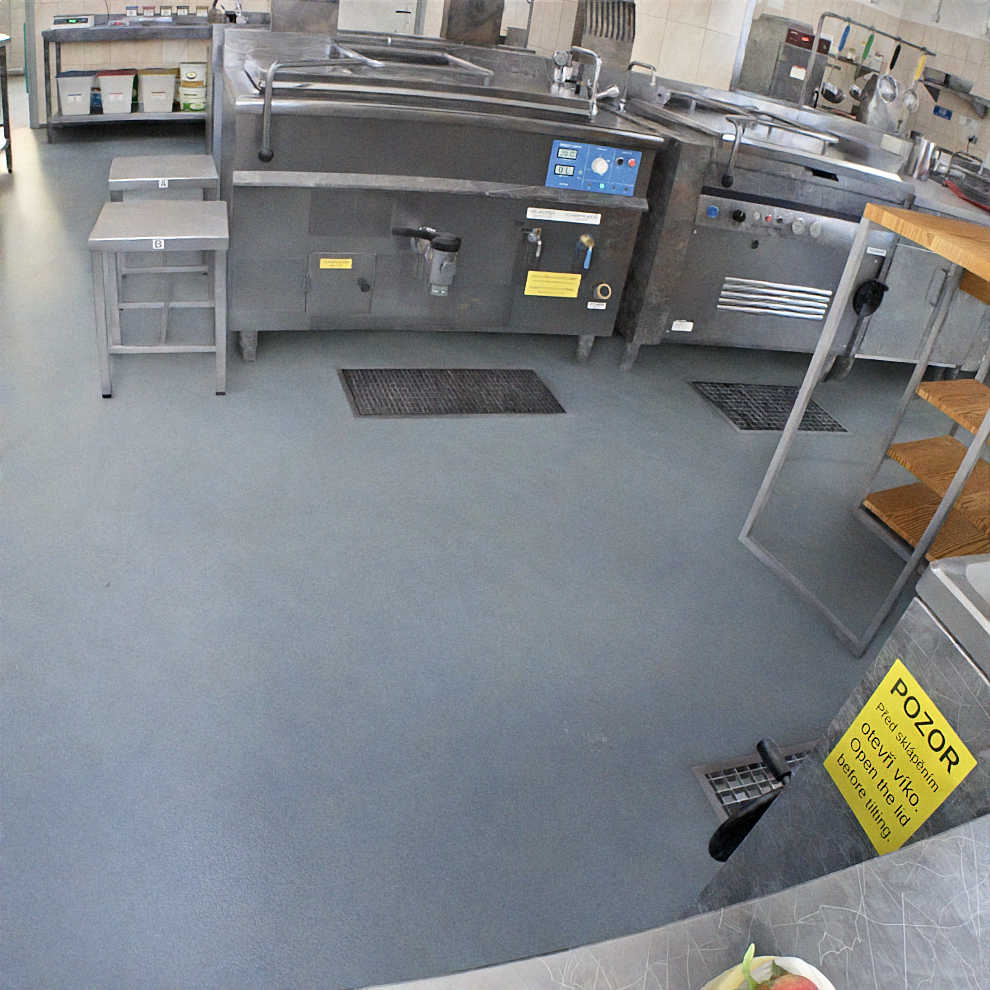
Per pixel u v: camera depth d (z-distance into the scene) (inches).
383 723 61.00
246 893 48.87
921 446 86.37
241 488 83.64
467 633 69.47
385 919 48.19
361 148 89.17
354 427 95.19
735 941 14.68
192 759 56.82
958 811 20.85
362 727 60.54
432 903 49.30
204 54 232.79
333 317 102.59
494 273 102.43
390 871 51.00
